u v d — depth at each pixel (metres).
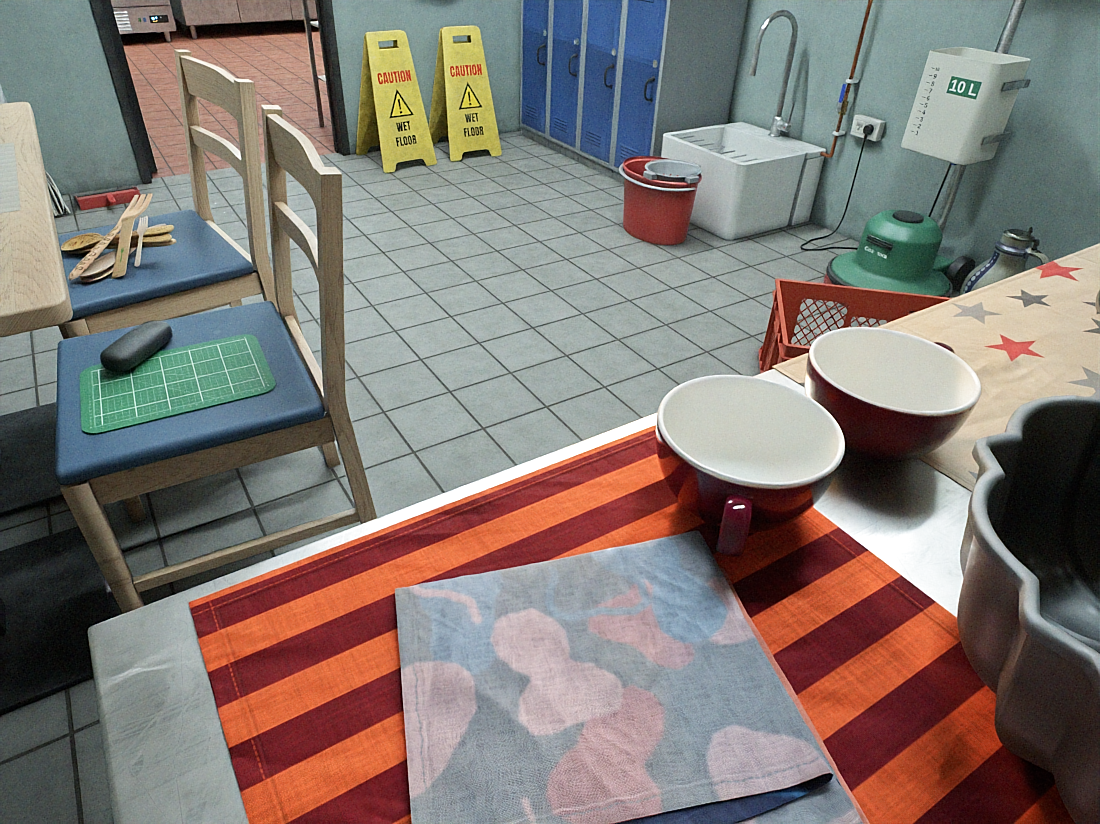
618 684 0.314
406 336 2.308
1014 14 2.211
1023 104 2.372
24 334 2.258
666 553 0.367
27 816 1.097
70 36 2.993
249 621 0.346
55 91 3.059
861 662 0.336
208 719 0.306
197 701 0.312
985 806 0.283
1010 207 2.498
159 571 1.247
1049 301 0.651
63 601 1.408
